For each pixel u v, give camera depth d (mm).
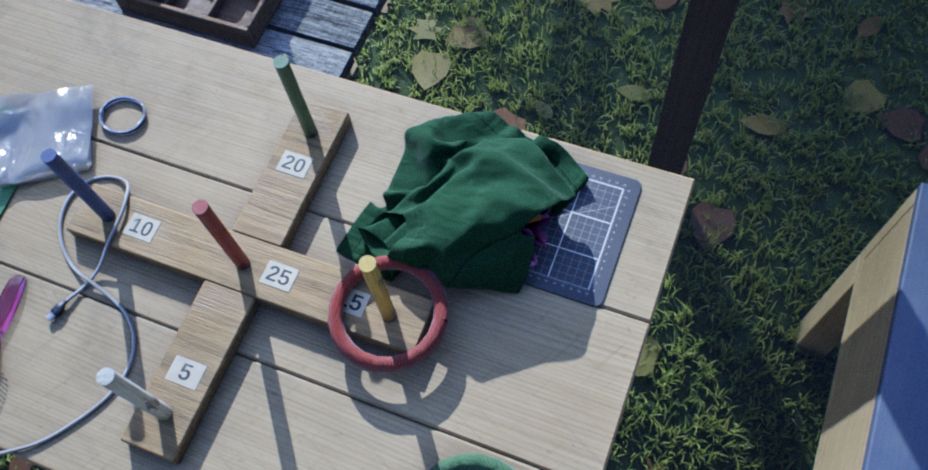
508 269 967
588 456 910
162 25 1621
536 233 982
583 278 993
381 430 941
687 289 1771
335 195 1071
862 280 1329
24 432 975
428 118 1107
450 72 2041
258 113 1134
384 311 939
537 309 984
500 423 933
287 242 1036
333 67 1545
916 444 1037
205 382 958
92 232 1053
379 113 1117
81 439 966
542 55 2058
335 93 1137
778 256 1790
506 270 968
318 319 979
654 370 1711
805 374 1665
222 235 932
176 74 1173
